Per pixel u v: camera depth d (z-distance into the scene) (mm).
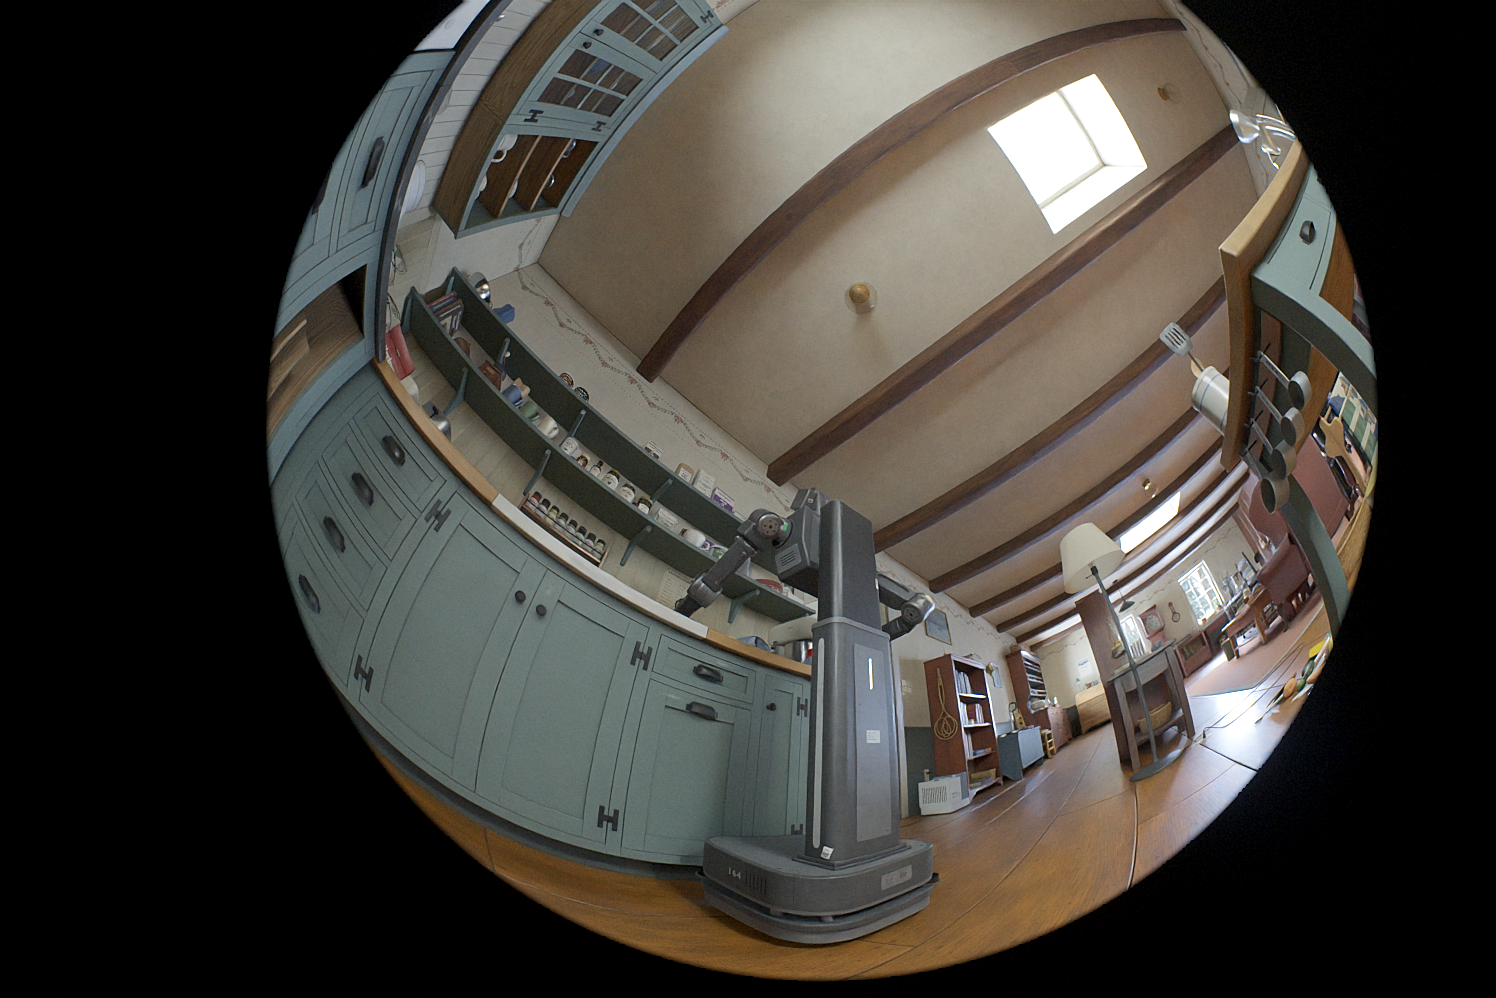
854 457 2729
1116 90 905
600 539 1320
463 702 260
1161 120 894
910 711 2147
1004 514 3136
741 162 1556
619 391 1956
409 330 790
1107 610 1652
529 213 994
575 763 375
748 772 662
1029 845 340
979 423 2525
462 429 982
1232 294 241
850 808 385
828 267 1924
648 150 1458
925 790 1430
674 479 1655
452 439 918
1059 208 1817
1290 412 163
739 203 1700
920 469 2794
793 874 215
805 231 1802
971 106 1283
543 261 1789
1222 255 221
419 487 434
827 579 897
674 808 440
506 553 585
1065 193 1881
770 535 1086
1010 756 1990
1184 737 452
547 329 1669
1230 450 402
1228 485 3154
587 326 1976
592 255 1813
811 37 1072
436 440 503
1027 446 2581
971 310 2036
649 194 1626
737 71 1203
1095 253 1590
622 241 1783
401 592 268
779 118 1405
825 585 887
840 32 1046
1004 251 1797
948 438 2611
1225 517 3642
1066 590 1490
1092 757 1329
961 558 3555
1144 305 1846
